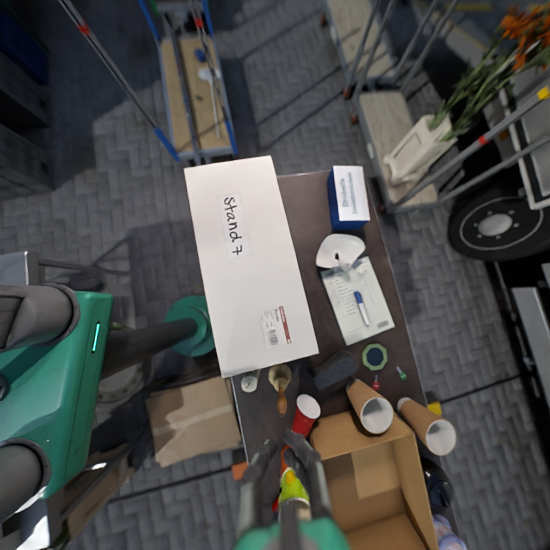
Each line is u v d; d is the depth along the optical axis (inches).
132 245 48.13
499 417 51.11
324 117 58.50
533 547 47.39
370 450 17.99
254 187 15.17
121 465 39.05
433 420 14.92
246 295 14.02
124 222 48.86
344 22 54.24
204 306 46.02
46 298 12.75
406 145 41.92
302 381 18.42
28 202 47.23
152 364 45.00
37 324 12.00
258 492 5.04
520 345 54.56
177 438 37.67
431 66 65.60
